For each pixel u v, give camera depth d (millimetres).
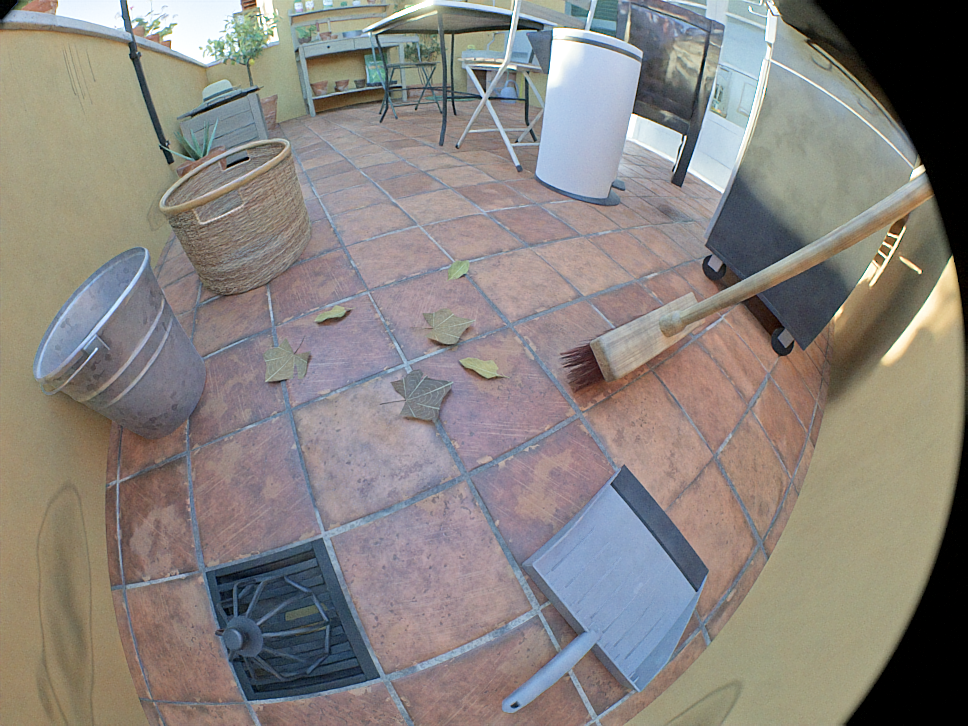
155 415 400
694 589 260
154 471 410
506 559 337
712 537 300
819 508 190
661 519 332
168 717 168
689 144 923
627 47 394
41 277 287
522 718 211
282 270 675
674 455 386
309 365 518
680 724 107
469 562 338
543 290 601
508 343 524
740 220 444
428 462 415
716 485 344
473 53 2301
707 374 464
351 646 281
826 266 241
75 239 394
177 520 365
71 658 114
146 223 774
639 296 591
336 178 1038
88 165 398
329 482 404
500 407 456
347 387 492
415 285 620
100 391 292
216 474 411
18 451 194
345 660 271
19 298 227
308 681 272
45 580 154
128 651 221
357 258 689
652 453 393
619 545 322
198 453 431
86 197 418
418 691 246
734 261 516
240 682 236
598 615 275
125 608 266
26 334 248
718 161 1294
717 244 548
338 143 1426
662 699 171
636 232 765
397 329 554
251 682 239
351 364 515
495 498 382
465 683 250
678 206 956
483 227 749
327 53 1885
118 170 562
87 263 448
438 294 601
